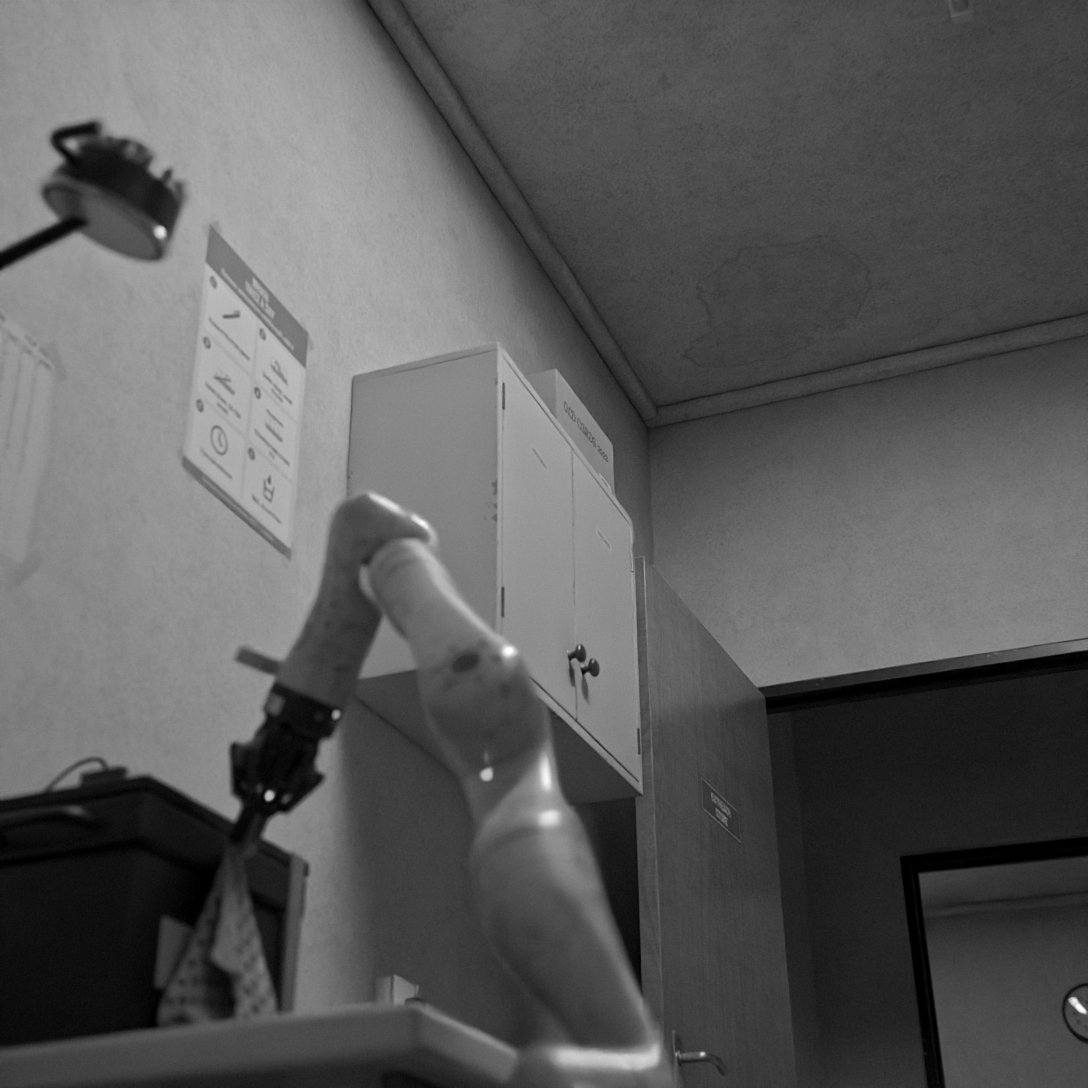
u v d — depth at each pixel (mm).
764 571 4333
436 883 2845
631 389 4476
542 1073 1047
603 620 3066
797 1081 4873
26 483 1994
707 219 3927
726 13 3368
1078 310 4261
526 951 1184
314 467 2699
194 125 2542
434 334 3292
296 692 1622
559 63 3483
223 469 2425
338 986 2473
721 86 3545
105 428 2169
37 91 2174
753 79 3529
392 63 3351
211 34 2650
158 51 2484
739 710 3925
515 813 1264
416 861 2788
